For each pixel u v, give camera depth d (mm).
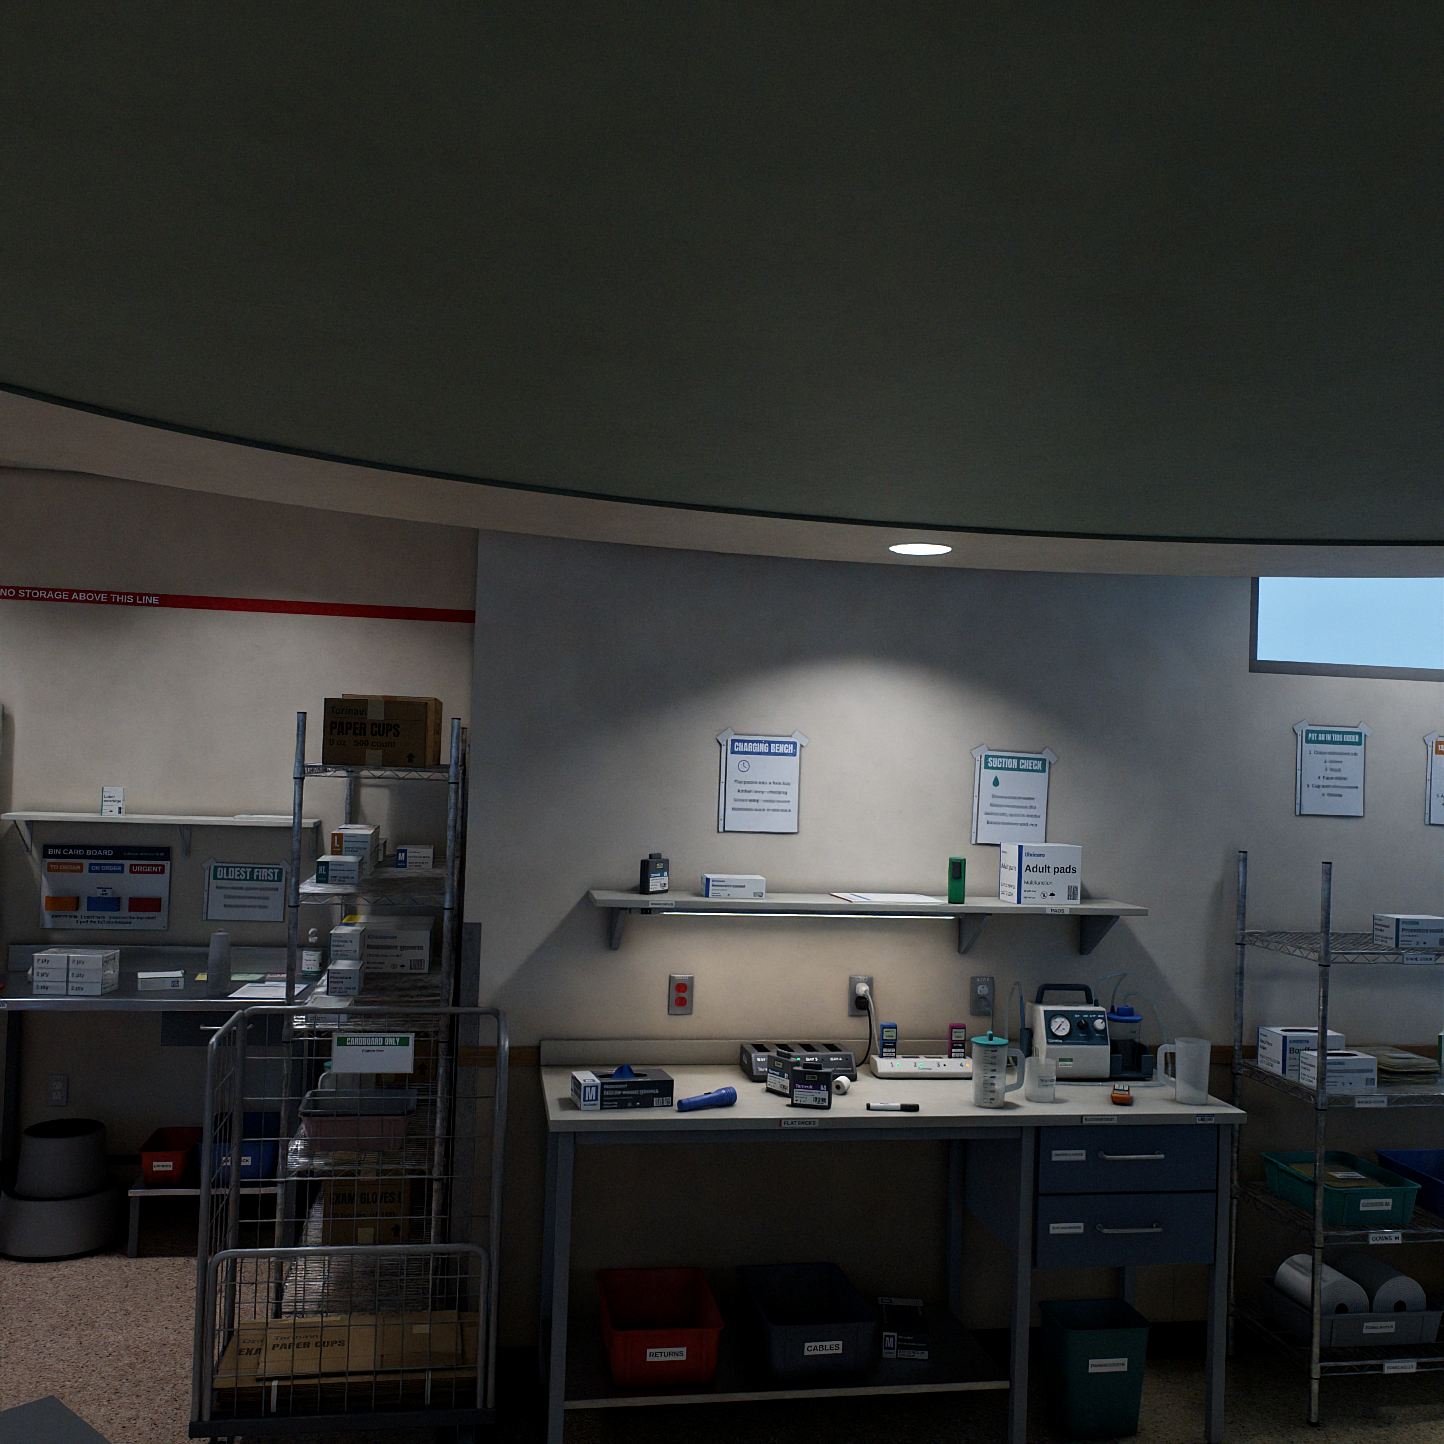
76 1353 3953
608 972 3931
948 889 3884
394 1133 4012
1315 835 4325
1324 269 1572
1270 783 4301
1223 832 4270
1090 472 2673
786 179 1381
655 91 1209
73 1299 4333
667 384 2152
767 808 4014
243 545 5309
